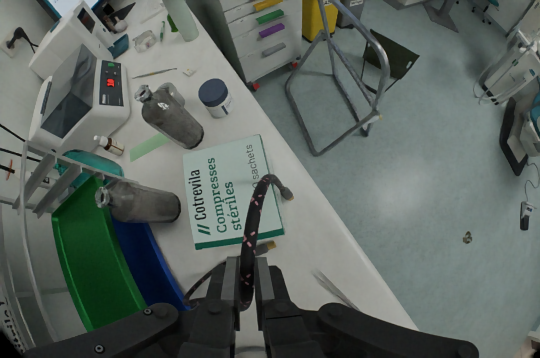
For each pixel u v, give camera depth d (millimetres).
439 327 606
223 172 200
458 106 1257
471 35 1652
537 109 687
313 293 229
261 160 203
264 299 57
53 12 284
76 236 178
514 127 1023
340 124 1281
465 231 875
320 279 238
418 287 794
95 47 372
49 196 160
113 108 331
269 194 188
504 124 1111
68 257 162
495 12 1668
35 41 283
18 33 181
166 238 275
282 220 192
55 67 298
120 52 483
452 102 1276
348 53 1529
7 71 165
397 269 876
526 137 785
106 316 129
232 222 180
